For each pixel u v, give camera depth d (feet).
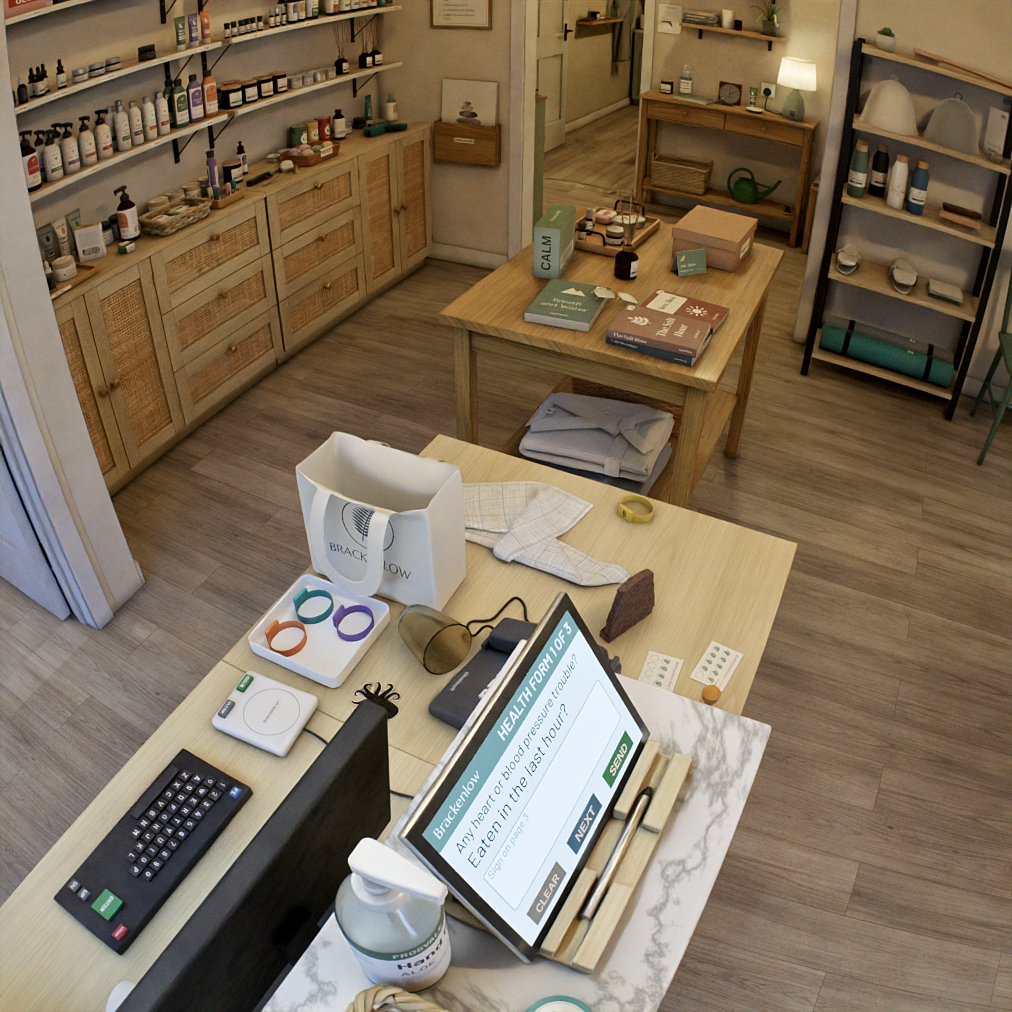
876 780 5.934
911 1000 4.325
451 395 10.397
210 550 8.076
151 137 7.887
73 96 7.275
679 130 15.537
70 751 6.005
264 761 3.397
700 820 2.111
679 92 14.738
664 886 1.949
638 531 4.653
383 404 10.227
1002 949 4.497
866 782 5.928
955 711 6.424
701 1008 4.516
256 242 9.556
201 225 8.495
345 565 4.215
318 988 1.693
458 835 1.651
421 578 3.983
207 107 8.503
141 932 2.654
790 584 7.779
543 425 7.491
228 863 2.971
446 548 3.968
